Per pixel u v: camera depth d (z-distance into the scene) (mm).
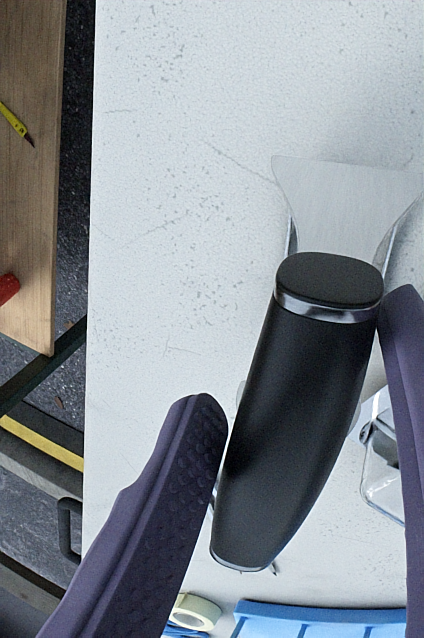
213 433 108
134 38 234
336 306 78
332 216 122
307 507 84
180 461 93
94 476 318
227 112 216
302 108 197
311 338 80
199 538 275
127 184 251
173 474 89
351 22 178
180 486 88
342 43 182
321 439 78
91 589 61
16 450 1535
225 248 228
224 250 228
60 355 1035
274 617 230
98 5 243
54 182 908
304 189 141
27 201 952
